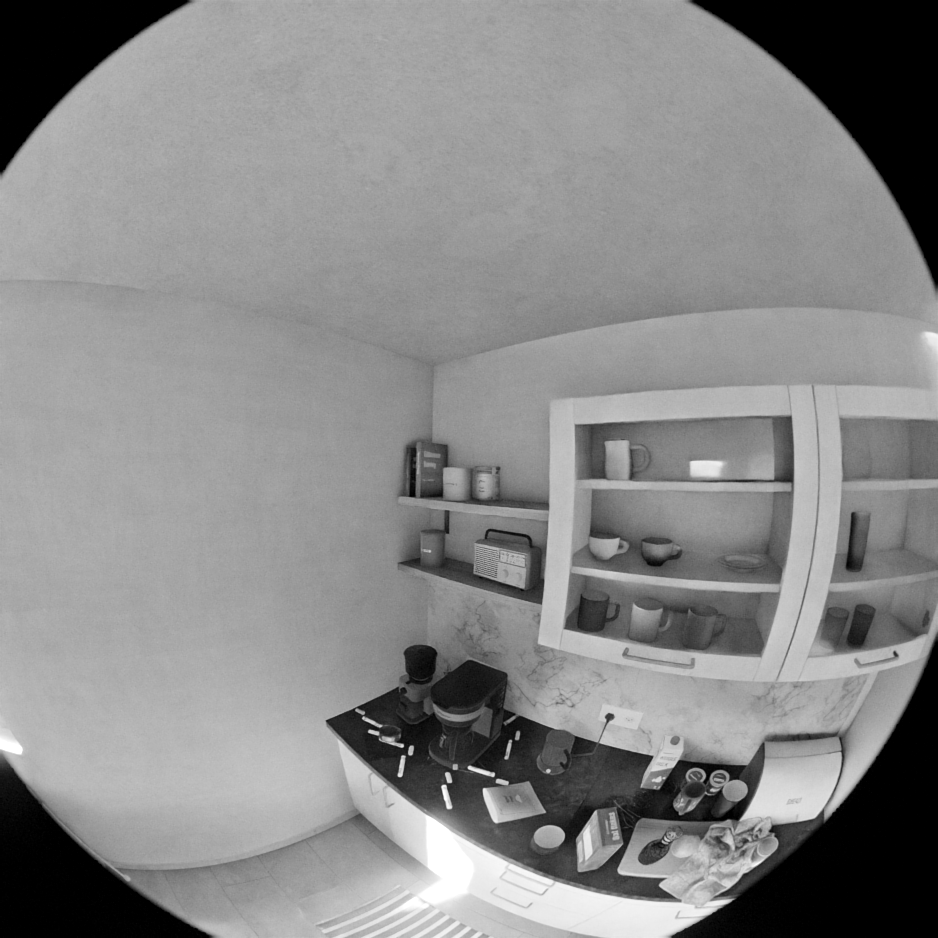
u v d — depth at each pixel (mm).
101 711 341
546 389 1073
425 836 609
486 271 694
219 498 775
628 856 241
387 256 636
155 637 570
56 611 332
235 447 815
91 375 465
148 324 579
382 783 768
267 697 806
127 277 465
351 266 666
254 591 836
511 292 786
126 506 560
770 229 268
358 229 531
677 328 748
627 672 783
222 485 784
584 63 131
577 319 901
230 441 803
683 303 670
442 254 631
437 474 1281
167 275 530
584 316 874
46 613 300
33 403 319
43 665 228
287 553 933
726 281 502
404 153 340
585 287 712
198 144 212
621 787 534
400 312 926
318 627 996
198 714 605
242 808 568
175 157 214
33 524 318
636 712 720
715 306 628
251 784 647
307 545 989
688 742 559
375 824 837
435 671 1366
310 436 1006
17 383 262
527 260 632
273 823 631
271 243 532
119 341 518
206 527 740
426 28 107
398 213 491
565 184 381
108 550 506
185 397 693
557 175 363
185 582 674
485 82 198
